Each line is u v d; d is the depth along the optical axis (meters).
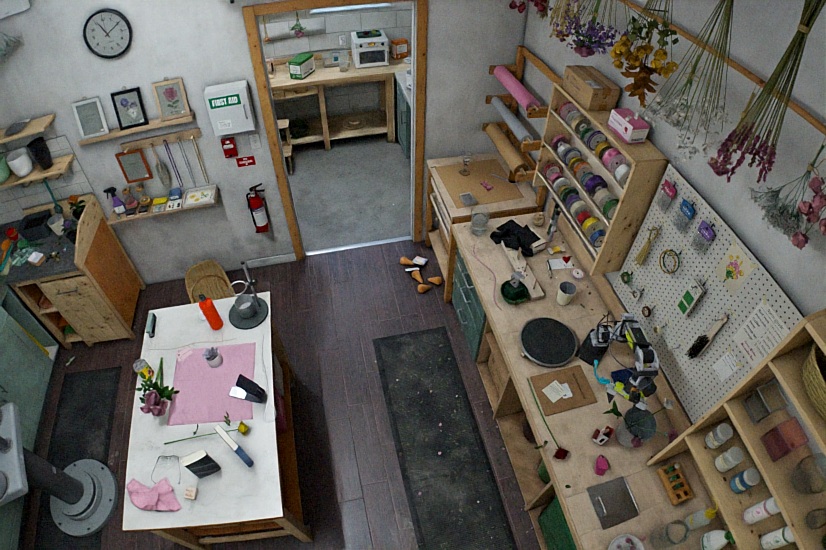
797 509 1.007
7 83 2.083
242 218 3.391
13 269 2.519
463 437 2.788
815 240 1.103
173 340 2.222
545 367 2.140
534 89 2.839
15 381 2.394
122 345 3.179
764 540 1.160
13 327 2.473
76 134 2.499
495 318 2.345
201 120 2.720
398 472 2.627
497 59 2.901
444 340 3.307
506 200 3.023
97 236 2.846
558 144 2.426
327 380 3.064
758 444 1.171
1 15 1.745
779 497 1.042
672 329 1.842
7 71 2.033
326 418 2.866
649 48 1.082
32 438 2.422
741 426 1.220
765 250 1.315
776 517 1.235
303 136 4.985
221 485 1.719
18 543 1.992
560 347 2.171
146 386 1.870
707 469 1.398
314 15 4.398
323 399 2.962
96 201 2.873
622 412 1.962
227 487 1.716
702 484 1.689
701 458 1.430
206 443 1.847
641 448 1.832
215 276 3.260
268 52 4.573
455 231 2.800
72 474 2.299
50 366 2.838
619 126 1.811
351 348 3.251
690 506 1.625
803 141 1.084
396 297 3.586
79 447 2.562
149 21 2.163
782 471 1.098
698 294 1.598
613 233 1.994
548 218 2.905
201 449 1.825
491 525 2.395
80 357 3.072
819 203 0.640
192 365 2.124
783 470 1.100
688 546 1.506
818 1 0.564
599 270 2.188
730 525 1.246
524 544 2.313
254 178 3.158
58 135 2.456
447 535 2.357
